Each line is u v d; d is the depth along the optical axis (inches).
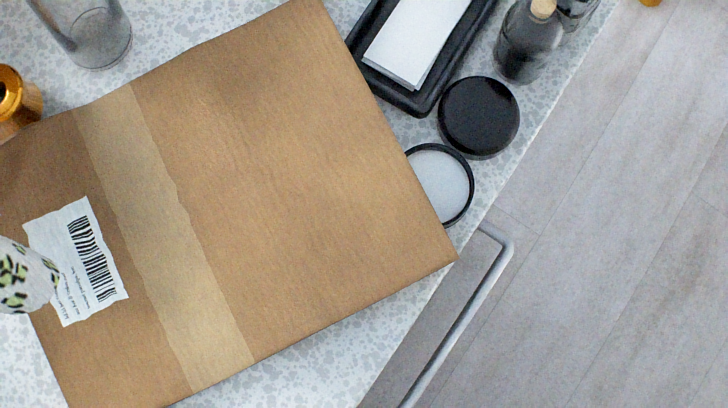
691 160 61.16
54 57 25.12
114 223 23.69
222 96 24.21
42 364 23.11
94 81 24.94
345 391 23.02
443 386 57.66
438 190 23.82
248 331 22.89
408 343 58.30
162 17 25.39
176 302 23.34
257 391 23.01
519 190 60.64
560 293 59.04
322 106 23.95
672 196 60.56
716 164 61.10
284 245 23.08
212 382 22.81
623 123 61.75
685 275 59.29
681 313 58.69
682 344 58.20
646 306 58.82
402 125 24.65
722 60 62.93
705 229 60.02
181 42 25.21
